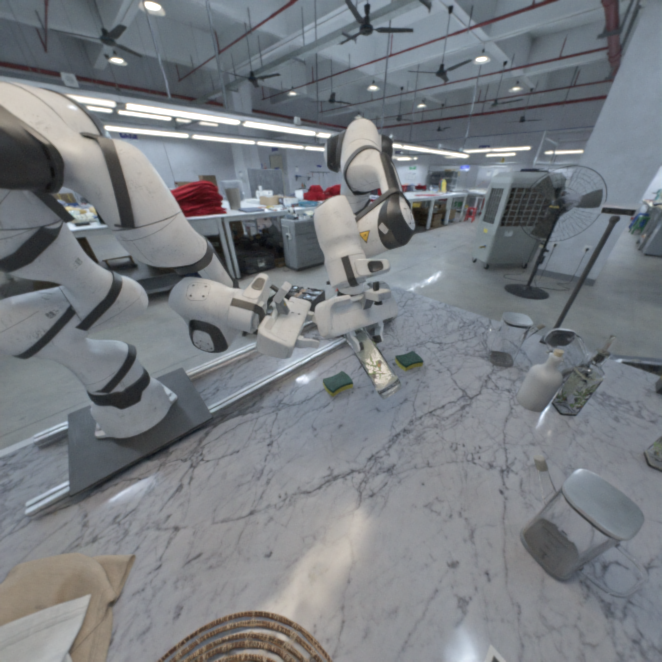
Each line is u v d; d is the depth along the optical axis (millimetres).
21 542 483
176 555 468
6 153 282
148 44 6301
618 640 386
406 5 3686
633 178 3023
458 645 381
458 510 535
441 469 610
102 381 562
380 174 561
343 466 614
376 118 14003
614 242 3323
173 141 9212
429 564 460
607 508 372
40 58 6702
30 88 325
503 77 7844
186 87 8932
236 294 507
